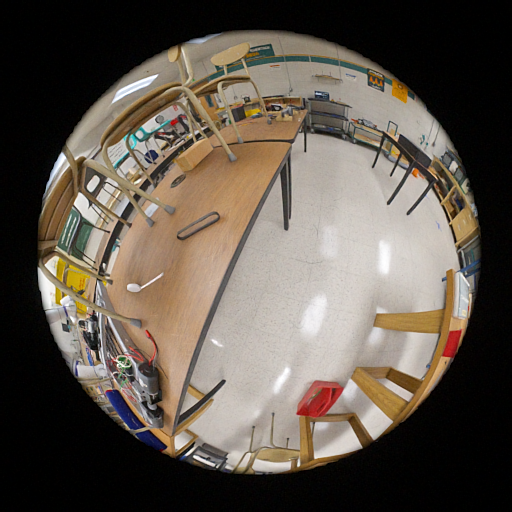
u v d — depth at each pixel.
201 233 0.312
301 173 1.367
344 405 0.355
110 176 0.138
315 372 0.613
